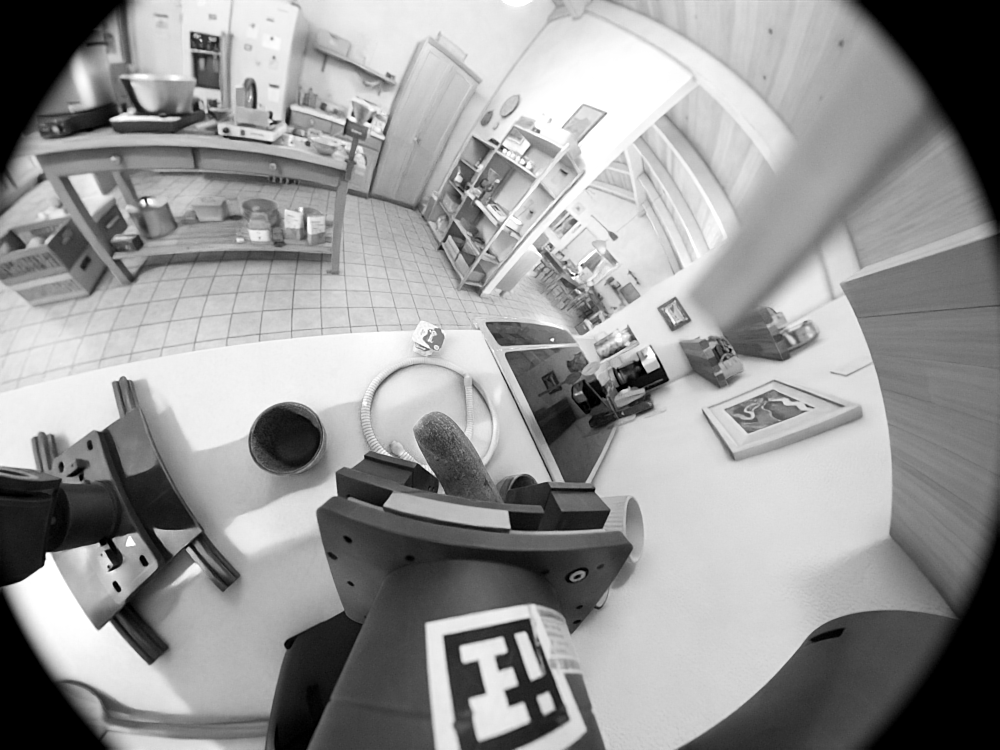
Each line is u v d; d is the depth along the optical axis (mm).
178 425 90
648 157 1773
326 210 1384
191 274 460
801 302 391
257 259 809
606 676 80
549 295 4434
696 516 222
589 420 711
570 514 62
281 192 1061
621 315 1286
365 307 1295
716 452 319
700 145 762
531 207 1572
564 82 789
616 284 5067
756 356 523
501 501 138
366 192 1766
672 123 859
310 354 247
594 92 706
